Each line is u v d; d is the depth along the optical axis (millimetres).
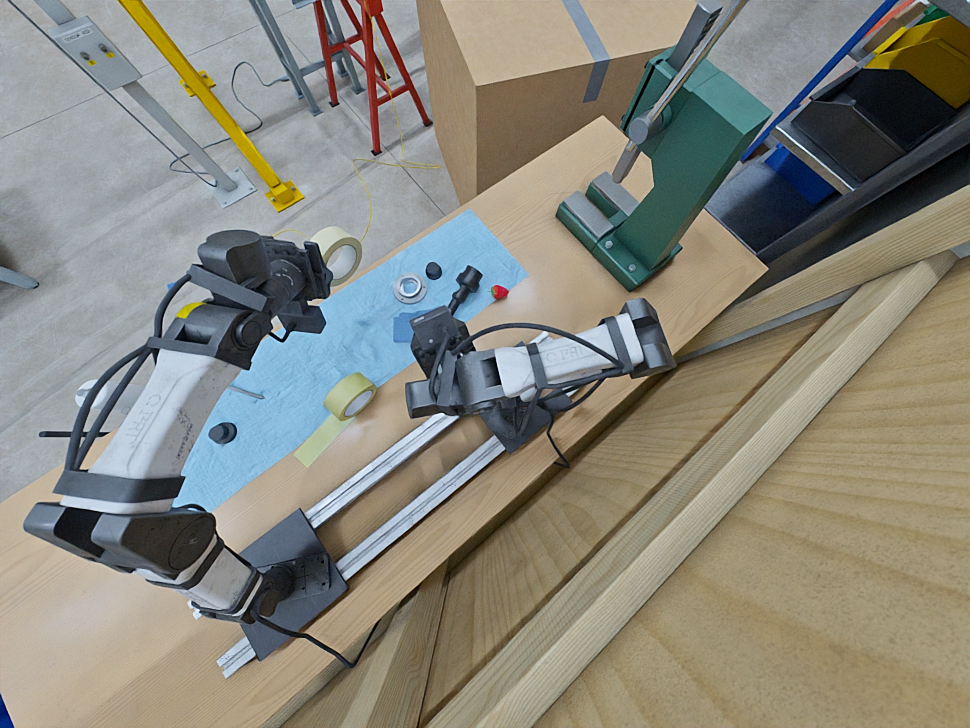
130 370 343
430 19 1273
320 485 723
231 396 760
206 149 1967
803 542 344
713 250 926
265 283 449
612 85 1137
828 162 794
